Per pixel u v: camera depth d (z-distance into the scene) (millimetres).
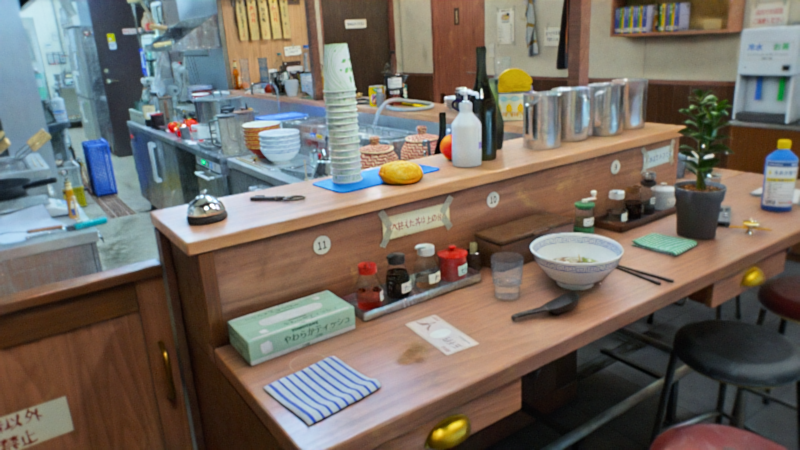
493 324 1243
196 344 1336
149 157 4851
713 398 2314
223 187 3396
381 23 6550
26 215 2273
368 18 6449
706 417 1890
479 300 1356
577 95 1818
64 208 2343
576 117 1843
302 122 3376
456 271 1439
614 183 1877
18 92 4191
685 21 3960
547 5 4923
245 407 1102
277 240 1263
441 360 1119
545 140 1770
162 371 1401
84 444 1345
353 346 1189
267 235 1231
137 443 1413
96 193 6041
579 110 1838
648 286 1375
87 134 9148
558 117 1767
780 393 2322
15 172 3281
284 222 1247
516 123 2292
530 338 1179
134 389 1382
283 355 1172
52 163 4394
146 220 5156
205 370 1315
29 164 3497
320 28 6095
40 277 2072
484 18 5533
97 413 1347
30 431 1276
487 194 1579
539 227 1562
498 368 1084
